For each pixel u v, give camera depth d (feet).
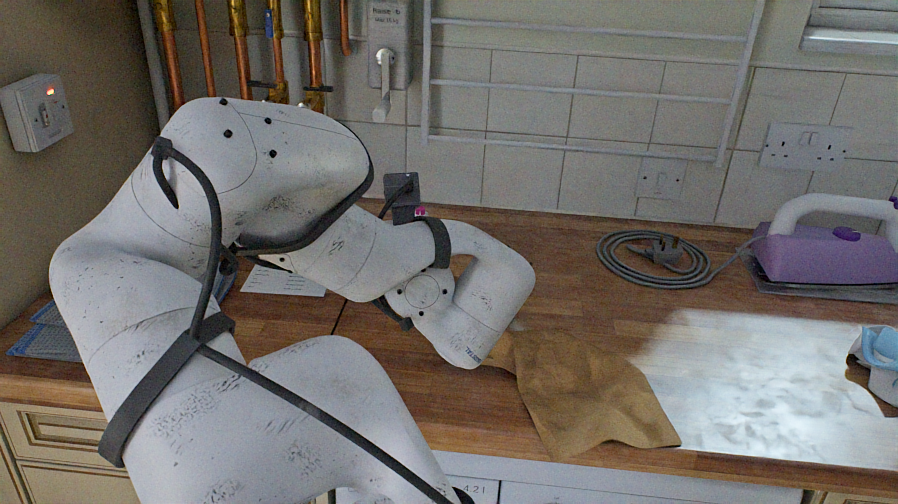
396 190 2.636
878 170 3.970
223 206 1.461
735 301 3.466
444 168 4.243
